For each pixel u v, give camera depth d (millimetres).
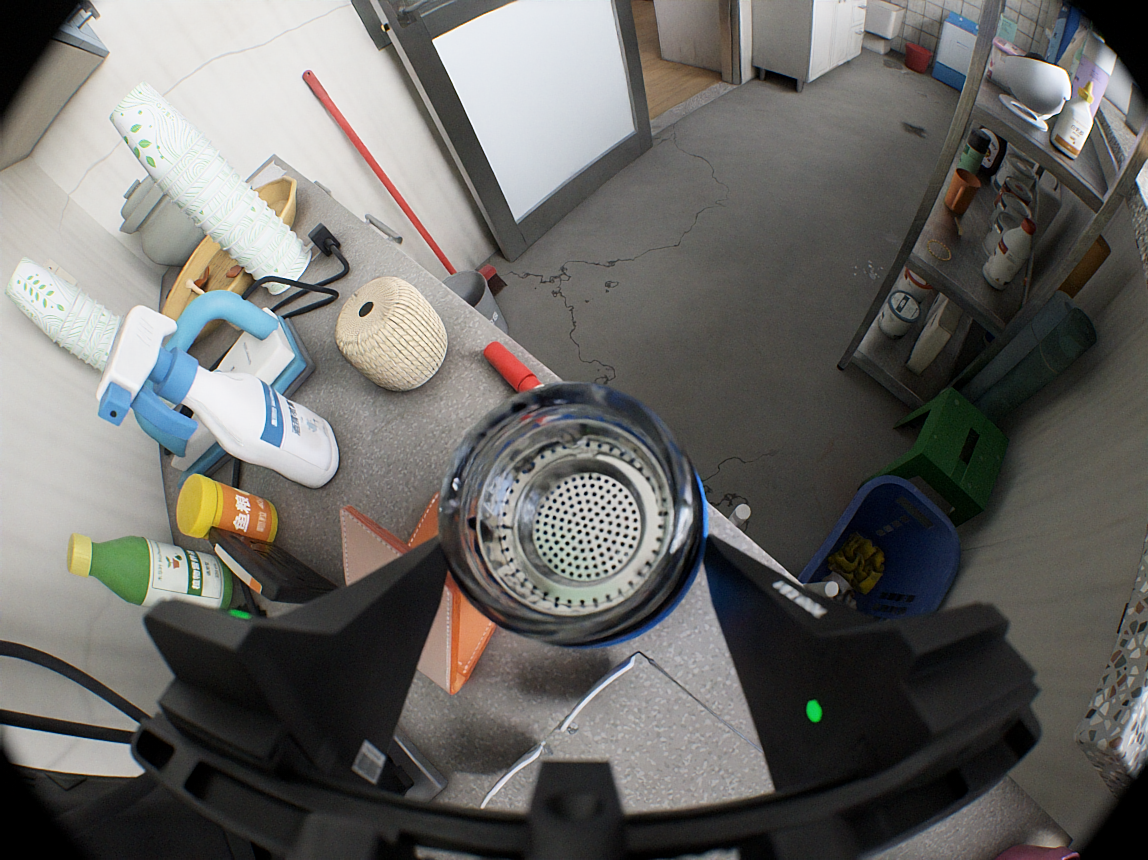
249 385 239
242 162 710
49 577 146
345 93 783
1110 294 383
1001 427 811
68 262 331
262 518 294
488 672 234
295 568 264
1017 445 671
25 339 200
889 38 1657
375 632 79
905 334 979
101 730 70
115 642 185
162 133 204
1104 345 390
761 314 1228
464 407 308
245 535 276
